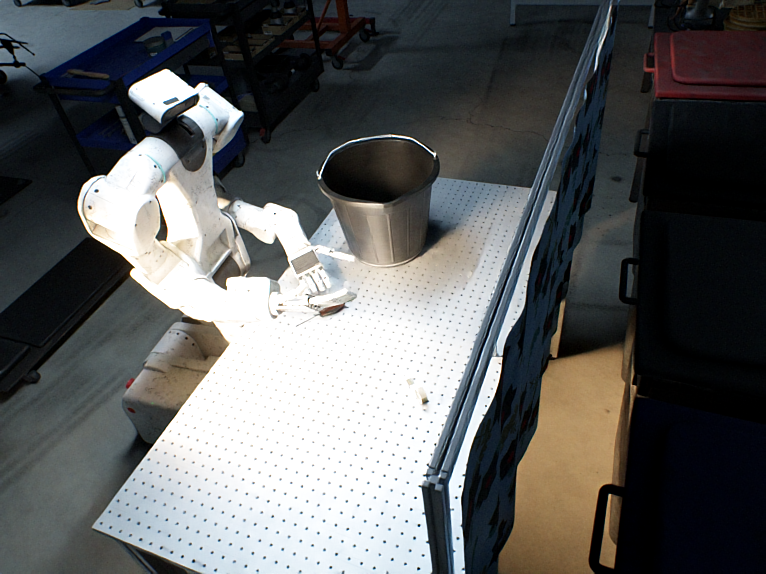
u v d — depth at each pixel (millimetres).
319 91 4425
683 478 933
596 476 1930
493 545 827
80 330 2718
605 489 965
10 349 2482
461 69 4456
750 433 1005
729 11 2601
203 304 1370
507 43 4742
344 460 1222
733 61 2009
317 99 4323
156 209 1321
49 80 2743
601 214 2960
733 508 890
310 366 1423
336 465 1215
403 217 1521
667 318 1187
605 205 3012
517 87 4129
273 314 1300
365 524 1115
